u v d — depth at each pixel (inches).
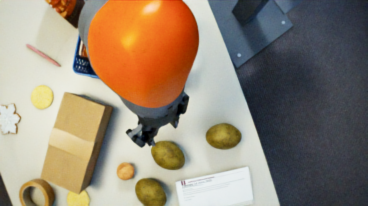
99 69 12.40
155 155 29.04
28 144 31.15
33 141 31.17
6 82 31.32
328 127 61.08
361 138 61.14
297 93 61.18
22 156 31.09
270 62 61.28
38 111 31.29
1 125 31.15
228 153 31.48
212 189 30.87
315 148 60.89
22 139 31.15
